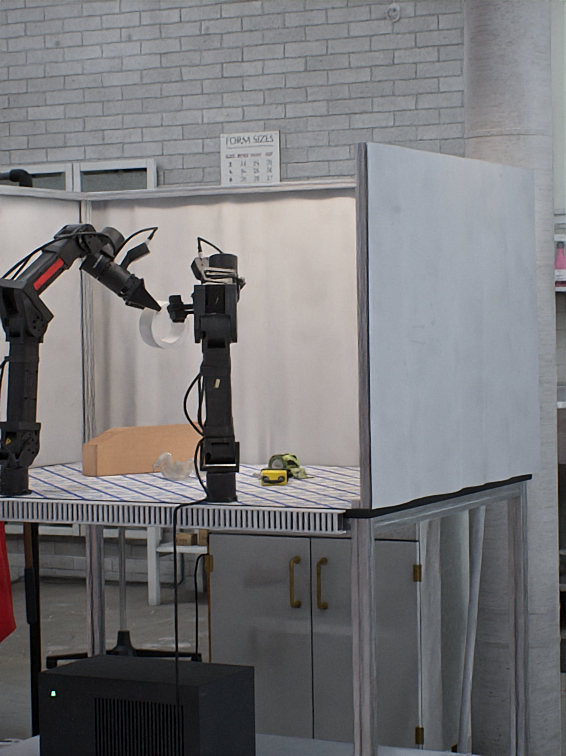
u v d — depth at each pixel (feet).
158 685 14.141
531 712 16.545
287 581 17.048
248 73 28.772
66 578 30.413
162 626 26.073
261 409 15.953
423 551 16.627
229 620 17.314
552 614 16.649
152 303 14.064
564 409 24.733
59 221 16.329
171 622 26.402
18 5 30.480
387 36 27.785
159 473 15.196
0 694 21.530
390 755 14.982
